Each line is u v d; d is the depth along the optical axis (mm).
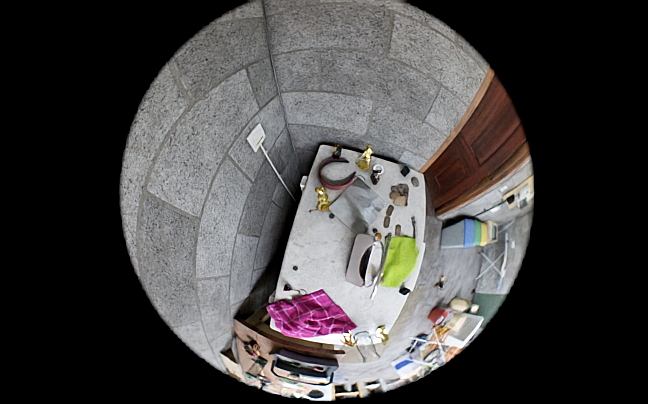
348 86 372
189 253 165
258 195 580
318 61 276
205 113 158
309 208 534
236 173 391
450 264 1025
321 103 488
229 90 193
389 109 415
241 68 171
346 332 279
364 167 588
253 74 236
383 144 624
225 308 248
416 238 475
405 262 413
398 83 279
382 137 582
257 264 630
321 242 485
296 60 271
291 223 1197
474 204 646
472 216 797
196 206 216
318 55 247
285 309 347
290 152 824
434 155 547
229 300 303
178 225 140
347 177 582
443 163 1072
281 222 954
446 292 824
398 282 390
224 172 325
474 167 560
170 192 113
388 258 451
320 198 434
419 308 833
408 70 202
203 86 97
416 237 476
